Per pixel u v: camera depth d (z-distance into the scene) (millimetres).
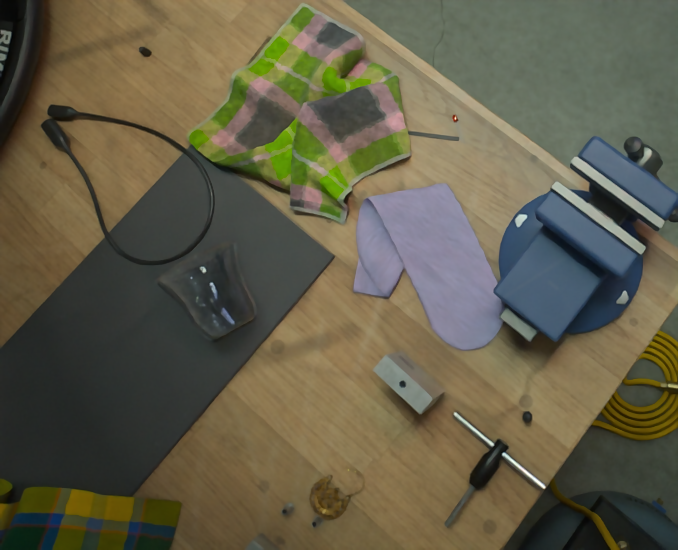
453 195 717
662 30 1733
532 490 643
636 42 1726
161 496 651
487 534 634
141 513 646
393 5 1775
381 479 649
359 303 694
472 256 699
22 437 664
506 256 685
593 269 617
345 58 721
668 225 1601
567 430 656
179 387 672
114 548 638
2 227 726
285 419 666
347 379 674
